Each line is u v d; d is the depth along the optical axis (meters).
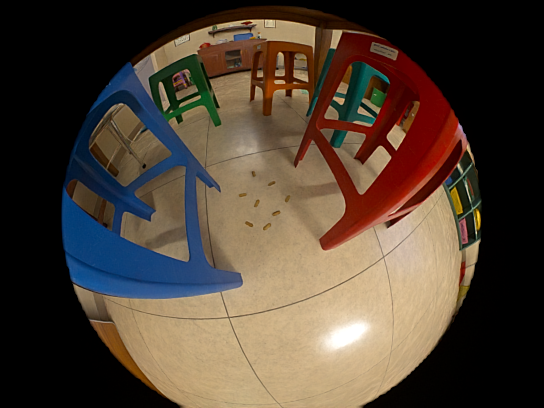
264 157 0.449
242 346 0.230
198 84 0.309
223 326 0.253
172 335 0.214
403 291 0.256
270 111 0.558
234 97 0.736
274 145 0.475
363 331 0.226
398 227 0.349
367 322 0.238
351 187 0.194
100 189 0.112
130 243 0.061
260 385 0.156
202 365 0.178
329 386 0.126
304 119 0.567
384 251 0.320
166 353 0.167
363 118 0.338
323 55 0.274
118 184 0.173
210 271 0.180
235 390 0.131
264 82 0.408
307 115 0.578
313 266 0.316
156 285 0.074
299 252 0.330
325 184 0.407
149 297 0.064
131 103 0.058
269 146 0.473
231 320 0.261
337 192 0.397
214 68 1.177
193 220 0.186
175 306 0.261
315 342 0.232
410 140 0.067
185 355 0.186
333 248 0.325
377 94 0.793
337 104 0.349
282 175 0.418
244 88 0.848
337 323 0.251
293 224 0.358
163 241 0.335
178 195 0.397
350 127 0.294
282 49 0.234
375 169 0.448
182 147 0.195
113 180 0.150
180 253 0.324
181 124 0.614
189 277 0.126
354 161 0.457
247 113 0.595
